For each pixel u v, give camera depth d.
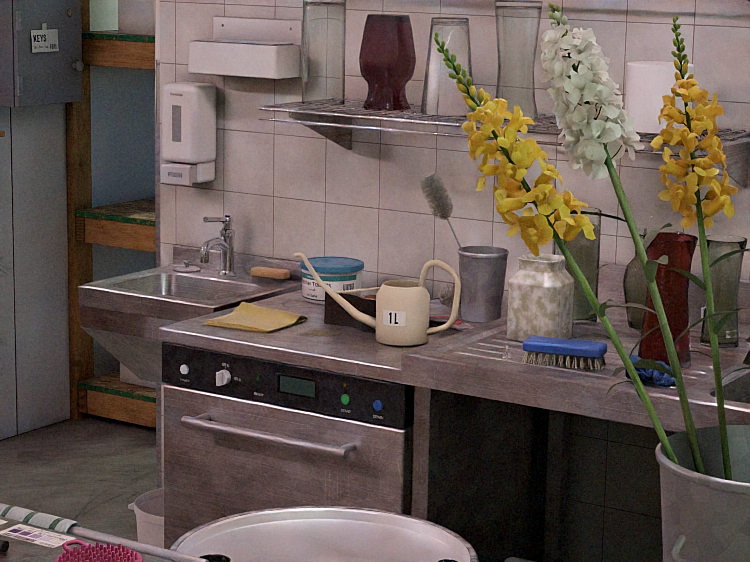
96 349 6.178
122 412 5.959
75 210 5.936
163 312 3.961
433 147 3.930
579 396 3.084
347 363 3.384
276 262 4.200
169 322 3.958
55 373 6.013
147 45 5.659
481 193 3.880
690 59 3.567
